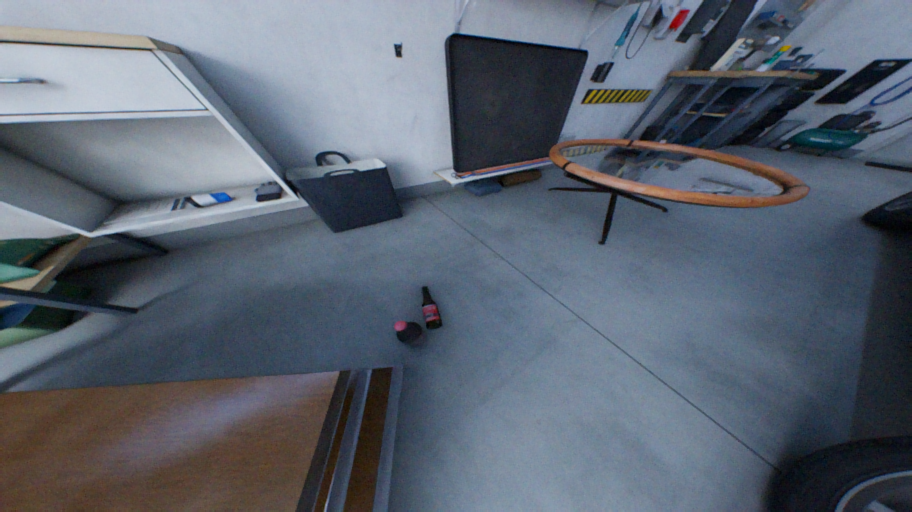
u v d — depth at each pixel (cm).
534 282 84.6
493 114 112.4
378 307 73.8
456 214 125.4
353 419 28.7
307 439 19.5
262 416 20.8
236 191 83.3
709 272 91.6
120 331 64.9
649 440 48.0
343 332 66.3
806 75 183.6
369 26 67.8
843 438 49.1
